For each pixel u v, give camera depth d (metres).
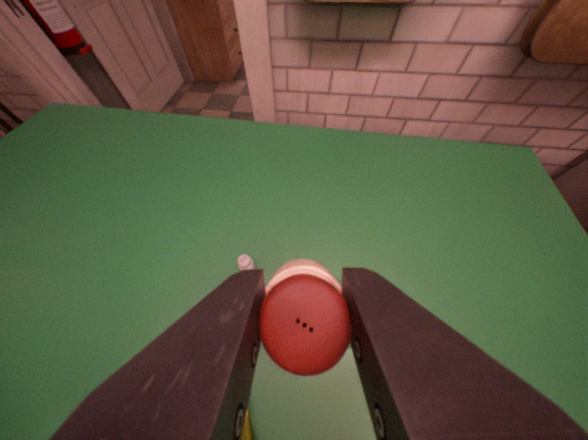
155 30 1.891
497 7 0.508
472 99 0.684
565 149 0.776
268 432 0.256
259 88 0.741
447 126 0.772
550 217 0.408
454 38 0.567
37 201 0.463
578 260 0.361
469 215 0.415
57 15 1.013
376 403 0.056
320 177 0.479
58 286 0.360
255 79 0.718
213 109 2.064
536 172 0.471
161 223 0.424
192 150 0.541
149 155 0.535
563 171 0.854
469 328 0.310
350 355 0.296
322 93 0.741
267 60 0.663
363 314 0.070
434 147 0.524
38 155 0.547
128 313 0.334
